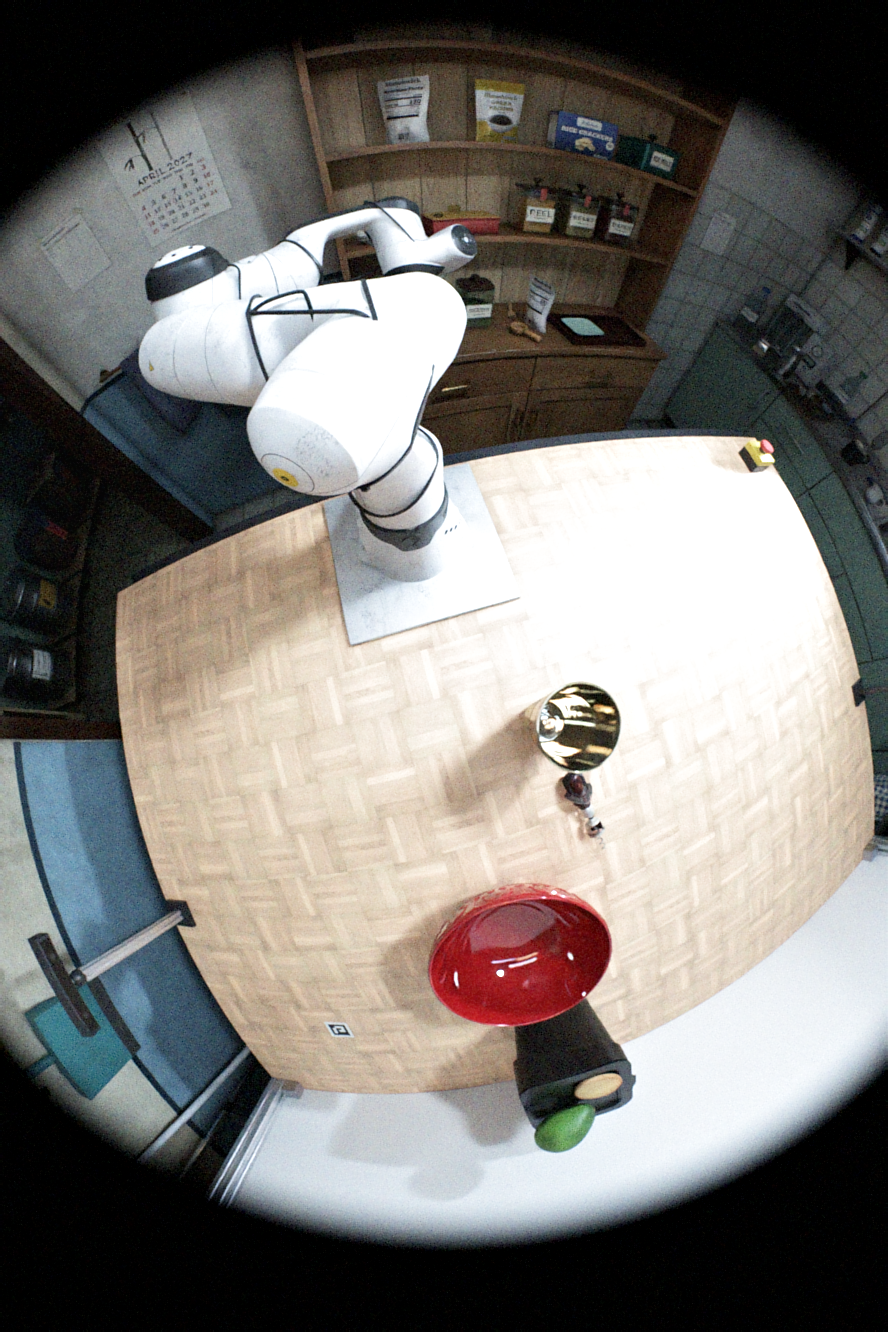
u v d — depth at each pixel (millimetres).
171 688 505
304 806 464
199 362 186
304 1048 328
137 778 464
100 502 1728
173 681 508
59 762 486
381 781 474
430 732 490
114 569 1576
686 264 675
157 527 1629
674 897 411
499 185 449
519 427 1173
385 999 376
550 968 355
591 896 423
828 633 512
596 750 360
